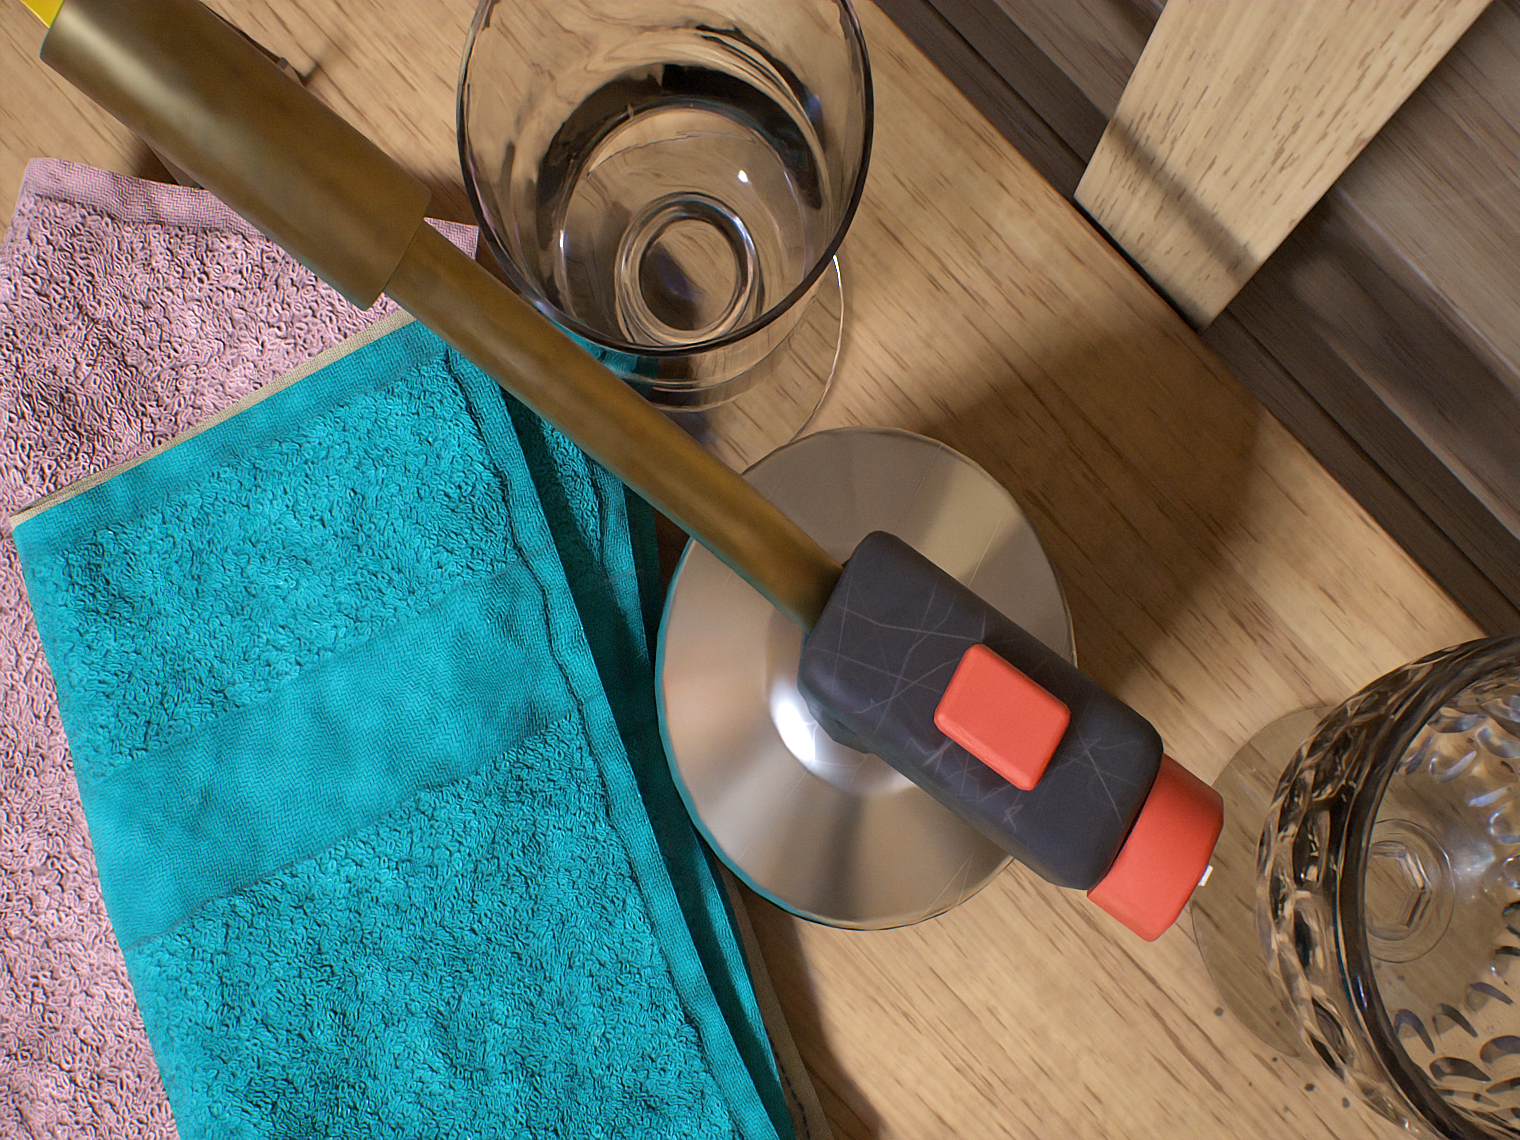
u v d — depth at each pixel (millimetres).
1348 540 529
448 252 337
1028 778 350
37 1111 480
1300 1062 518
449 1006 471
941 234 536
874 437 443
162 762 463
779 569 360
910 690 361
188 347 499
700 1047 492
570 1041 482
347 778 466
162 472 470
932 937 520
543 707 481
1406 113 438
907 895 432
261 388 490
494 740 476
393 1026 466
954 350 533
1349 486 632
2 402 482
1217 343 631
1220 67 417
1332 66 380
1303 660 526
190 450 471
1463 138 427
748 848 433
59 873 489
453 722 472
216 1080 452
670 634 439
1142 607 528
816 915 436
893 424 531
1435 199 456
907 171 537
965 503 436
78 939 488
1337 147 402
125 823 461
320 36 540
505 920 476
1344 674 526
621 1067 486
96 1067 484
